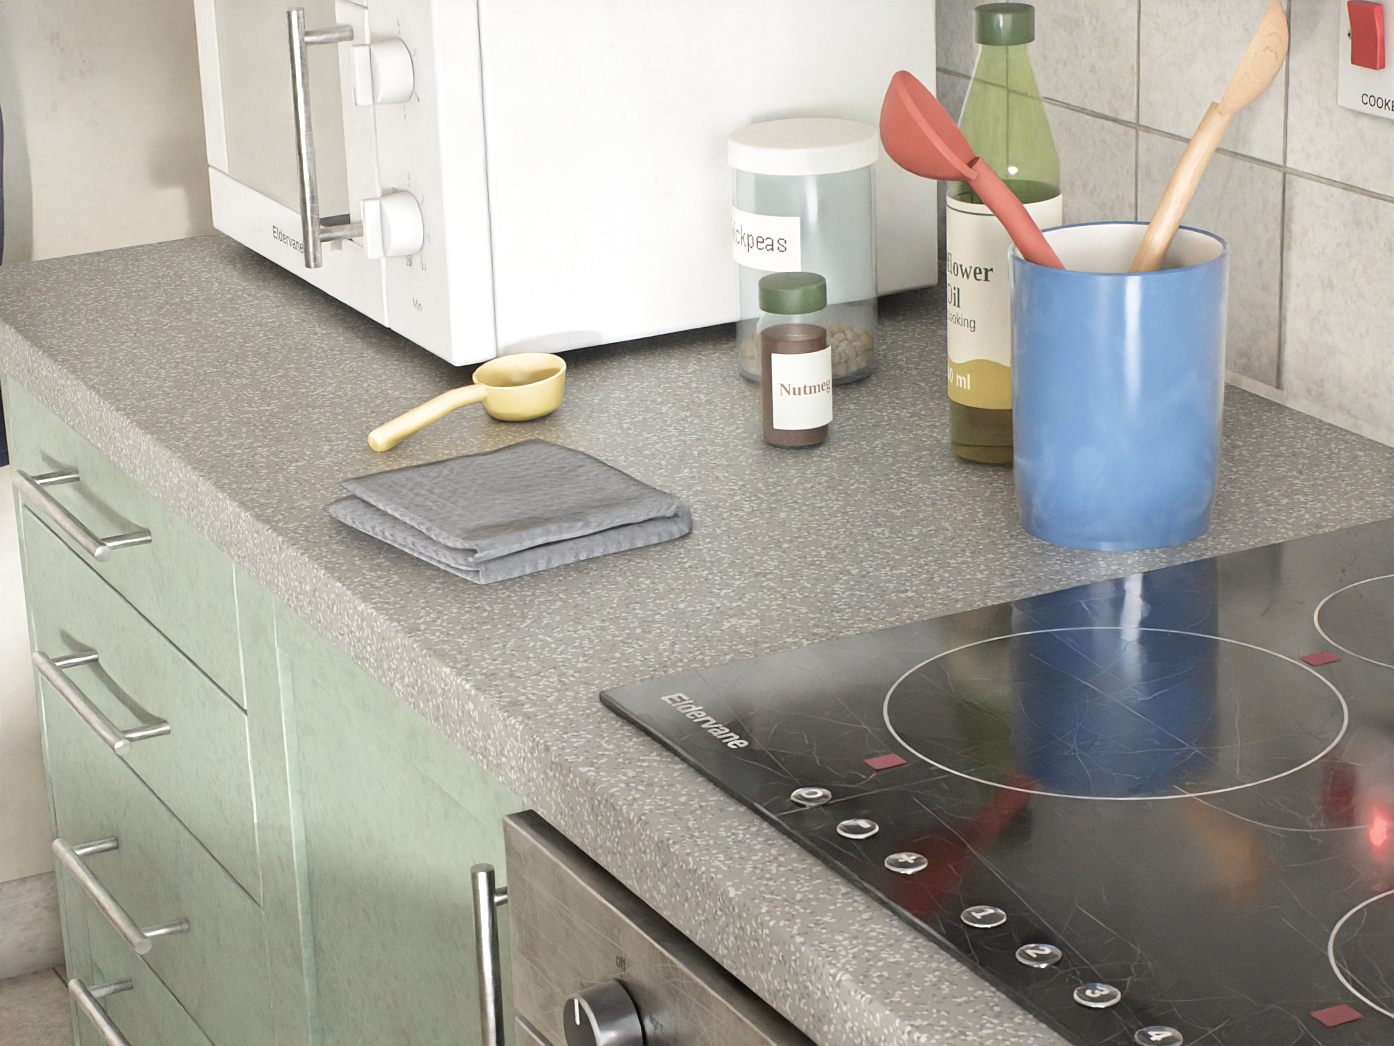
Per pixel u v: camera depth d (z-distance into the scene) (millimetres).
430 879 1807
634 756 1484
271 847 2042
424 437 1965
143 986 2403
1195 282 1670
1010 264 1710
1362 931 1270
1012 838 1367
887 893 1322
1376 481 1806
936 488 1829
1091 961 1257
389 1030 1923
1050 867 1338
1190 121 1988
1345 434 1889
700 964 1389
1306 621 1590
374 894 1901
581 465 1834
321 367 2121
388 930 1890
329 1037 2034
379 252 2063
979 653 1570
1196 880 1320
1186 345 1680
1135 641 1575
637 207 2074
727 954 1359
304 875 2010
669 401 2013
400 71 2016
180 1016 2323
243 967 2151
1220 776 1418
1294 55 1884
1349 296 1880
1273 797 1394
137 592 2213
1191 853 1345
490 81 2005
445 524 1753
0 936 3344
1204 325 1684
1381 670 1526
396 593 1705
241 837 2098
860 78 2117
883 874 1339
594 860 1494
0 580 3246
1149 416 1687
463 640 1635
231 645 2038
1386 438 1869
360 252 2167
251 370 2122
